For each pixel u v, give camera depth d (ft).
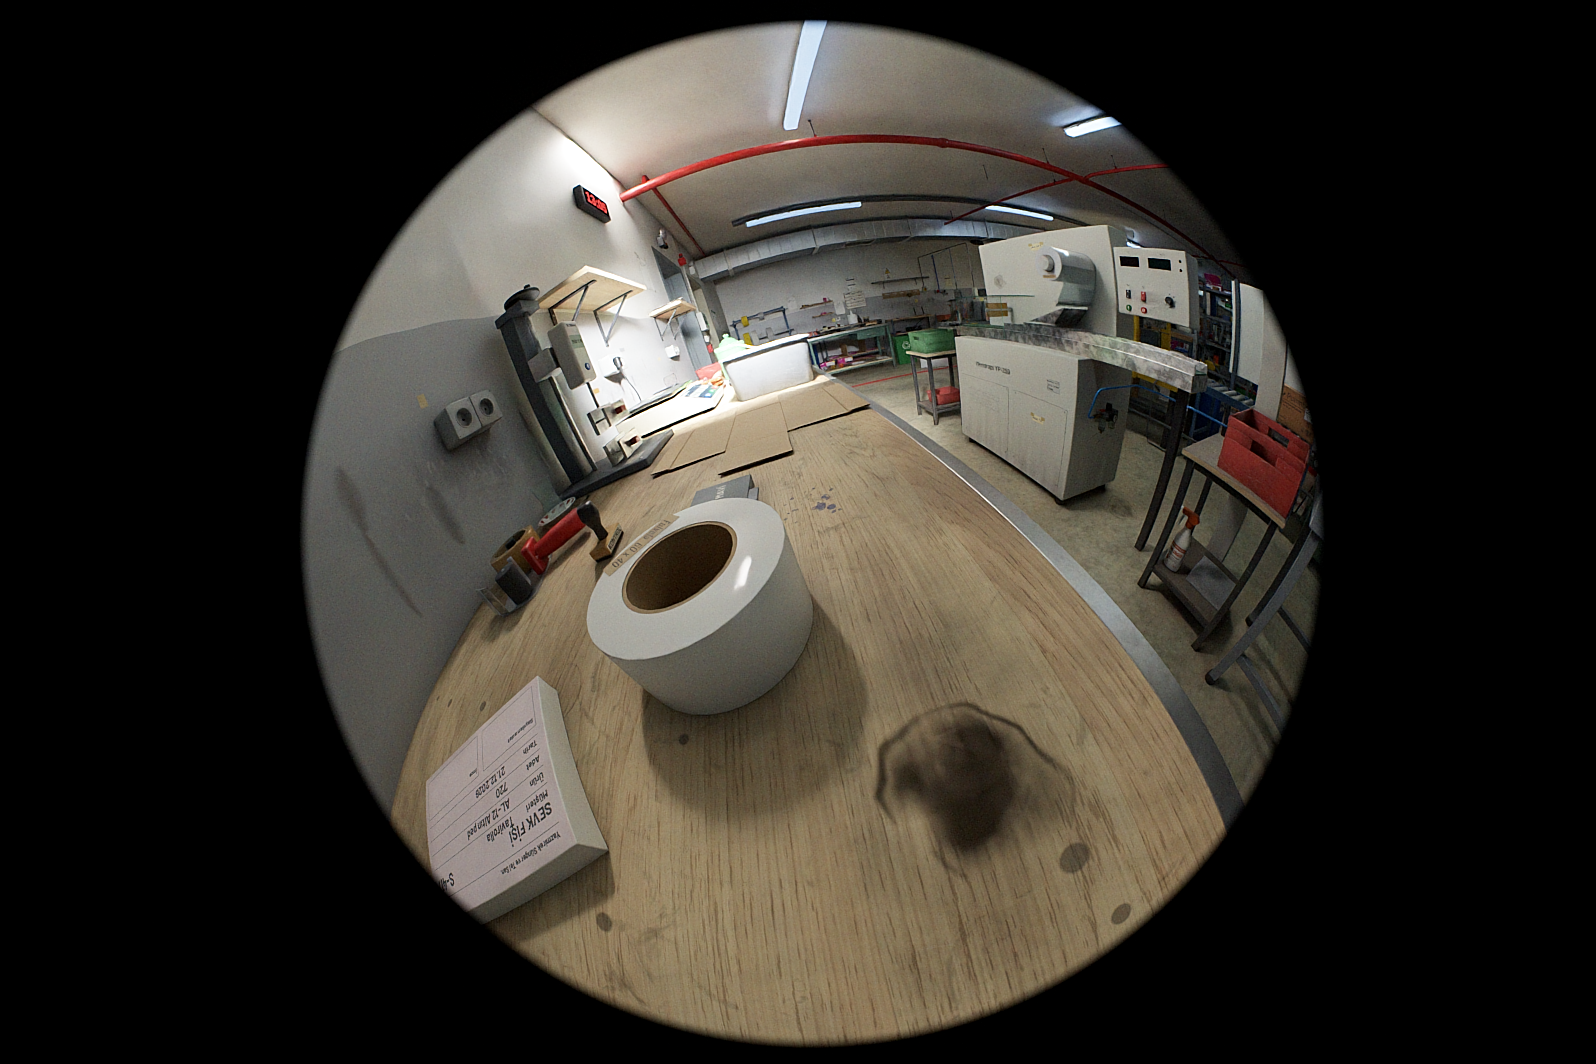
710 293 14.639
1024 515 0.746
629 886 0.261
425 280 0.570
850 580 0.743
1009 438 5.316
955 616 0.586
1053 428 4.006
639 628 0.474
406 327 0.568
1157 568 2.500
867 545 0.826
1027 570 0.613
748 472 1.421
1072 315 3.163
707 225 8.199
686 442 2.179
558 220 1.932
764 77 1.517
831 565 0.801
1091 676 0.386
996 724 0.398
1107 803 0.220
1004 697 0.428
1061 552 0.613
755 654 0.504
